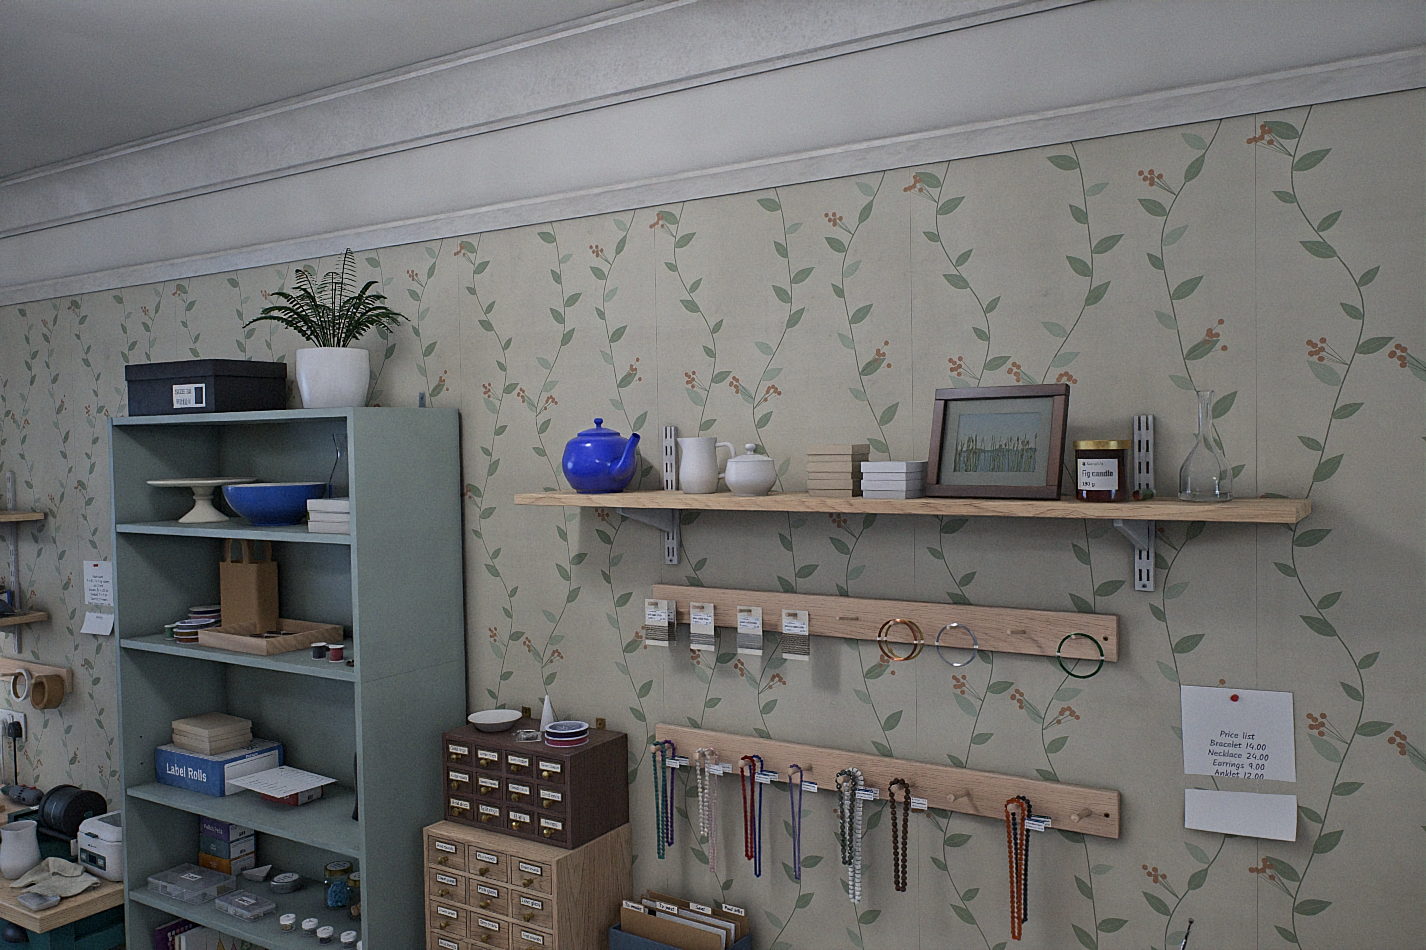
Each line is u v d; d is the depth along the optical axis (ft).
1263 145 5.222
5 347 11.449
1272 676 5.284
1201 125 5.361
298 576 8.958
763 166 6.574
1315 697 5.191
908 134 6.086
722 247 6.820
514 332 7.744
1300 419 5.182
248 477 9.134
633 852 7.357
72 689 10.998
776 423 6.664
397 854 7.515
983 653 6.035
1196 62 5.364
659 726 7.137
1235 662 5.368
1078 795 5.734
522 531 7.773
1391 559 5.009
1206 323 5.381
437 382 8.161
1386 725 5.043
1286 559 5.234
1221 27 5.300
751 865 6.873
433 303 8.153
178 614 9.157
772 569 6.716
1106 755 5.708
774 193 6.614
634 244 7.171
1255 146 5.241
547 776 6.893
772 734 6.758
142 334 10.139
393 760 7.484
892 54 6.188
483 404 7.925
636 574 7.260
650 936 6.839
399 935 7.531
